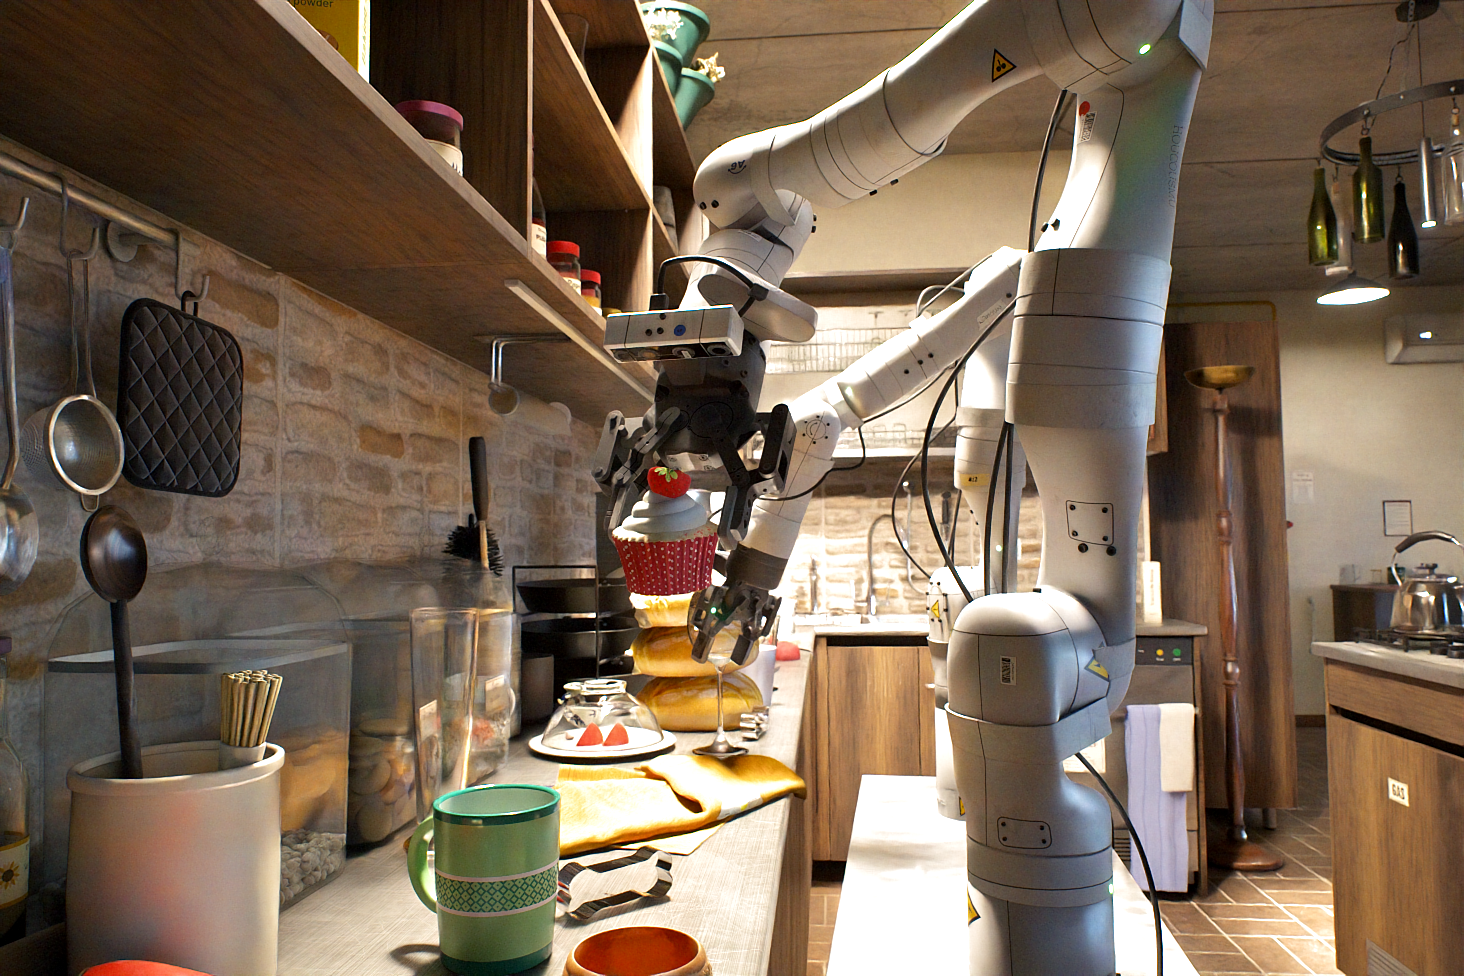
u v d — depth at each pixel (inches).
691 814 39.32
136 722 26.61
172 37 25.02
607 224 77.38
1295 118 148.67
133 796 23.25
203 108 29.08
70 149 31.95
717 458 26.53
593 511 109.91
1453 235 206.84
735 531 24.84
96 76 27.03
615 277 77.07
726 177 30.63
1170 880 126.95
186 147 31.90
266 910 25.28
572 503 101.29
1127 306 23.39
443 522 66.96
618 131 77.73
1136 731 128.65
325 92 28.15
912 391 159.27
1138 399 23.83
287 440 48.03
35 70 26.65
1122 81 24.34
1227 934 117.00
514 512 82.89
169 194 36.11
